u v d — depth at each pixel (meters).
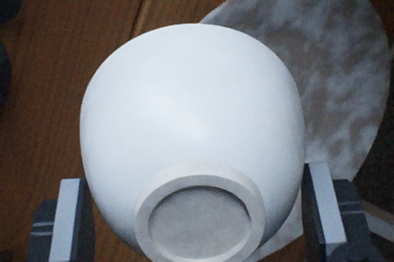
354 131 0.676
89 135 0.249
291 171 0.242
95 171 0.244
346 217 0.246
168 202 0.233
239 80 0.241
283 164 0.239
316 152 0.672
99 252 0.608
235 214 0.236
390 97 1.945
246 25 0.574
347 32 0.627
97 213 0.592
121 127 0.237
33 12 0.502
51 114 0.538
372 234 2.130
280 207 0.243
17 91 0.518
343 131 0.673
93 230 0.269
